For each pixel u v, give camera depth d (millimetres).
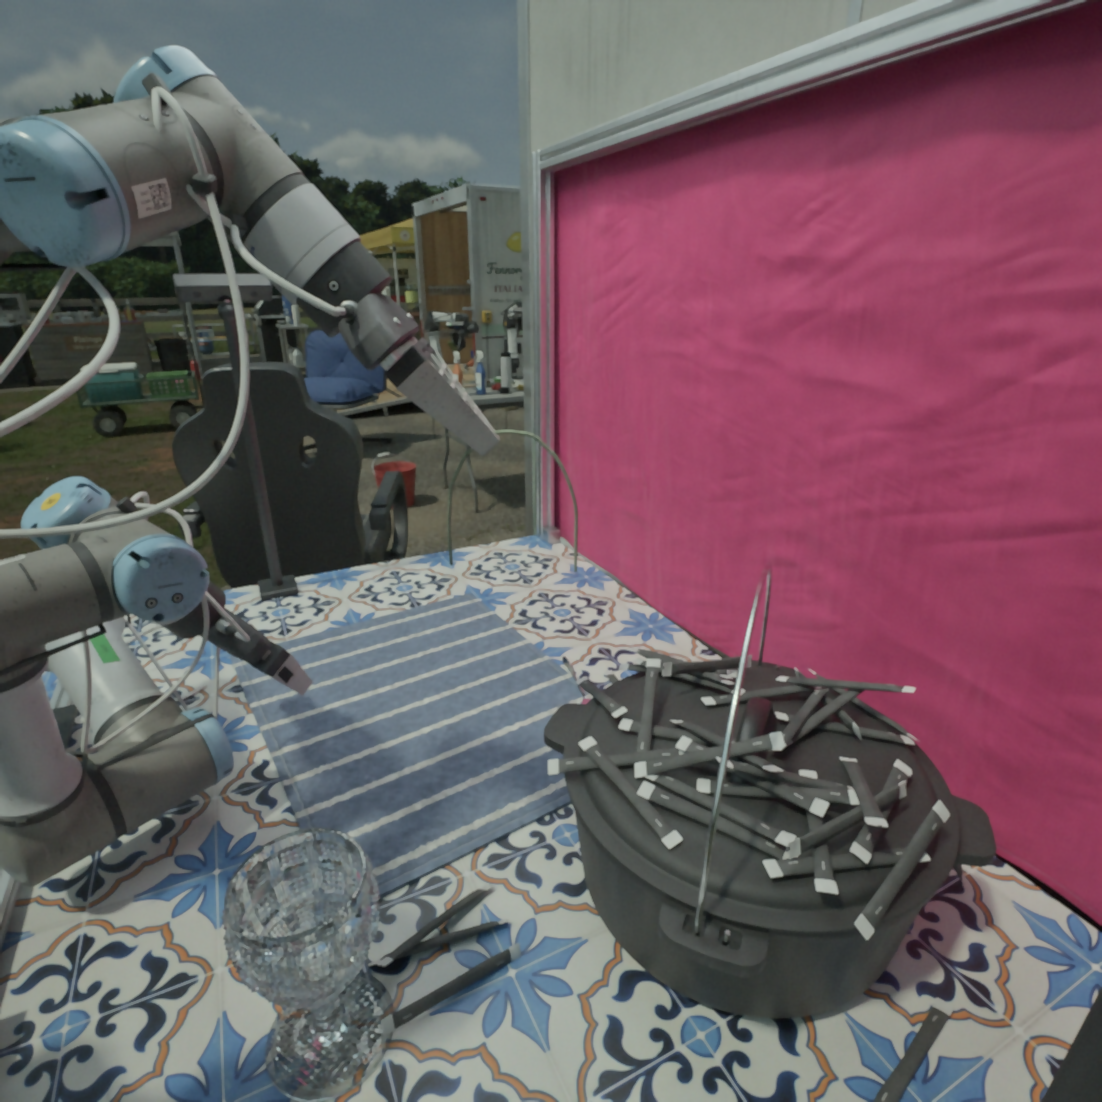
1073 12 434
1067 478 484
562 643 935
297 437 1865
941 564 597
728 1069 424
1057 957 493
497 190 6821
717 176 753
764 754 498
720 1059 430
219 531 1988
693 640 943
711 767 487
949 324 546
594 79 1587
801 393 706
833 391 667
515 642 930
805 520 732
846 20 990
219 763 592
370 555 2208
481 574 1158
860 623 684
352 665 874
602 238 990
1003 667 551
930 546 603
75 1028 446
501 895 548
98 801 519
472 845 593
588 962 493
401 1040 441
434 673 856
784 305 704
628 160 902
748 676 614
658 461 961
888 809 439
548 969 488
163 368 10297
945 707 615
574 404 1172
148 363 10049
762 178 695
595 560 1198
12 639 411
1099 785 504
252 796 655
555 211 1107
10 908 526
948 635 603
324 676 849
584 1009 461
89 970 485
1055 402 486
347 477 1945
